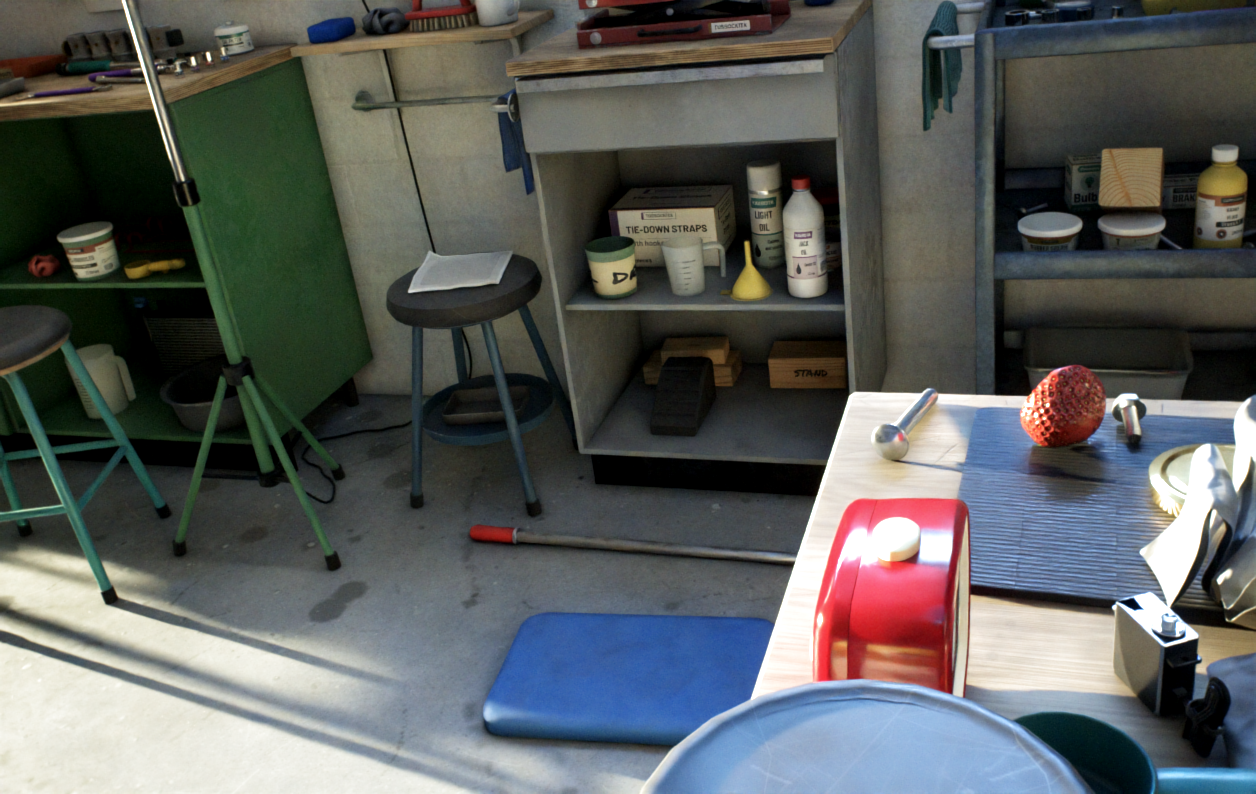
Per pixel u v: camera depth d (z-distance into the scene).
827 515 0.604
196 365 2.773
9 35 2.838
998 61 2.088
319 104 2.645
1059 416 0.603
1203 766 0.422
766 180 2.153
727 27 1.883
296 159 2.598
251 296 2.459
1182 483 0.562
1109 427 0.638
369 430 2.755
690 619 1.887
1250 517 0.506
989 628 0.506
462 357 2.495
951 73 1.841
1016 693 0.468
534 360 2.762
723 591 2.002
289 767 1.744
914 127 2.245
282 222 2.554
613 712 1.709
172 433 2.632
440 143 2.589
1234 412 0.645
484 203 2.620
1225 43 1.574
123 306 3.083
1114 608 0.464
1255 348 2.178
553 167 2.135
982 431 0.653
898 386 2.492
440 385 2.884
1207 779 0.382
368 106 2.528
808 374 2.400
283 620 2.097
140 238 2.757
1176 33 1.588
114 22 2.725
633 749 1.683
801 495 2.251
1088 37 1.625
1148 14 1.776
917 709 0.316
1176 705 0.445
